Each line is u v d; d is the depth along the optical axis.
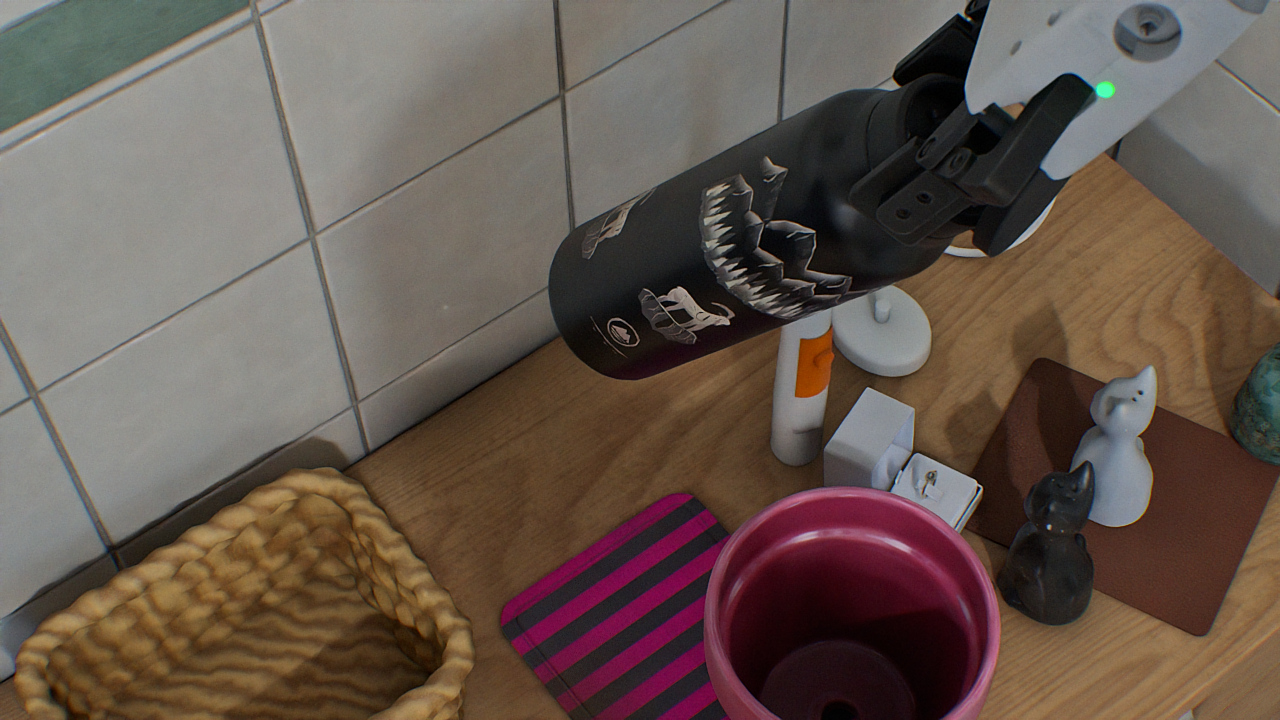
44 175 0.821
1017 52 0.642
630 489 1.114
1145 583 1.073
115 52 0.799
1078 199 1.229
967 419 1.138
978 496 1.093
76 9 0.771
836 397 1.147
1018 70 0.641
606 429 1.137
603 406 1.146
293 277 0.976
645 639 1.056
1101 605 1.069
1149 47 0.628
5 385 0.895
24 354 0.889
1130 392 1.018
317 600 1.071
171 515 1.053
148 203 0.873
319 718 1.032
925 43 0.751
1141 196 1.230
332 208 0.958
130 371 0.945
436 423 1.140
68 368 0.914
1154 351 1.163
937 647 0.989
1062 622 1.052
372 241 0.997
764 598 0.993
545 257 1.111
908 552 0.978
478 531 1.099
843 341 1.154
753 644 1.003
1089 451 1.057
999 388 1.150
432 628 1.004
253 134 0.886
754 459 1.124
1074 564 1.026
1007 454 1.121
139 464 1.000
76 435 0.952
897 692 1.023
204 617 1.036
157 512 1.039
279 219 0.938
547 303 1.146
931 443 1.129
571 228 1.111
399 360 1.087
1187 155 1.301
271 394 1.032
